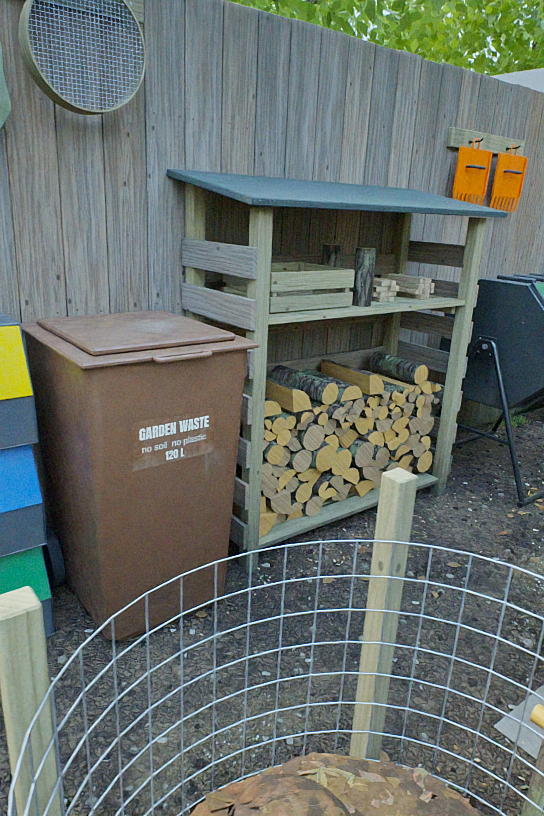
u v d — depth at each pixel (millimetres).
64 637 1702
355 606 1895
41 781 506
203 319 2077
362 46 2247
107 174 1806
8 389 1437
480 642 1759
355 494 2457
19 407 1463
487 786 1312
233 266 1774
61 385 1495
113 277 1909
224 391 1584
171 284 2042
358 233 2504
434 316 2567
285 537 2119
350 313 2002
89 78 1699
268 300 1763
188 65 1863
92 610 1697
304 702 1516
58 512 1782
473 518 2482
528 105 2963
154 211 1930
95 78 1709
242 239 2164
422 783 767
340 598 1922
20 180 1665
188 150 1942
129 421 1437
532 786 944
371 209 1847
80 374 1359
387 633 774
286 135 2156
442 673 1633
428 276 2861
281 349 2426
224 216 2093
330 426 2181
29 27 1574
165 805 1239
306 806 618
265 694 1536
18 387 1451
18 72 1588
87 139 1743
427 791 753
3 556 1547
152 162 1881
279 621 1810
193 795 1263
